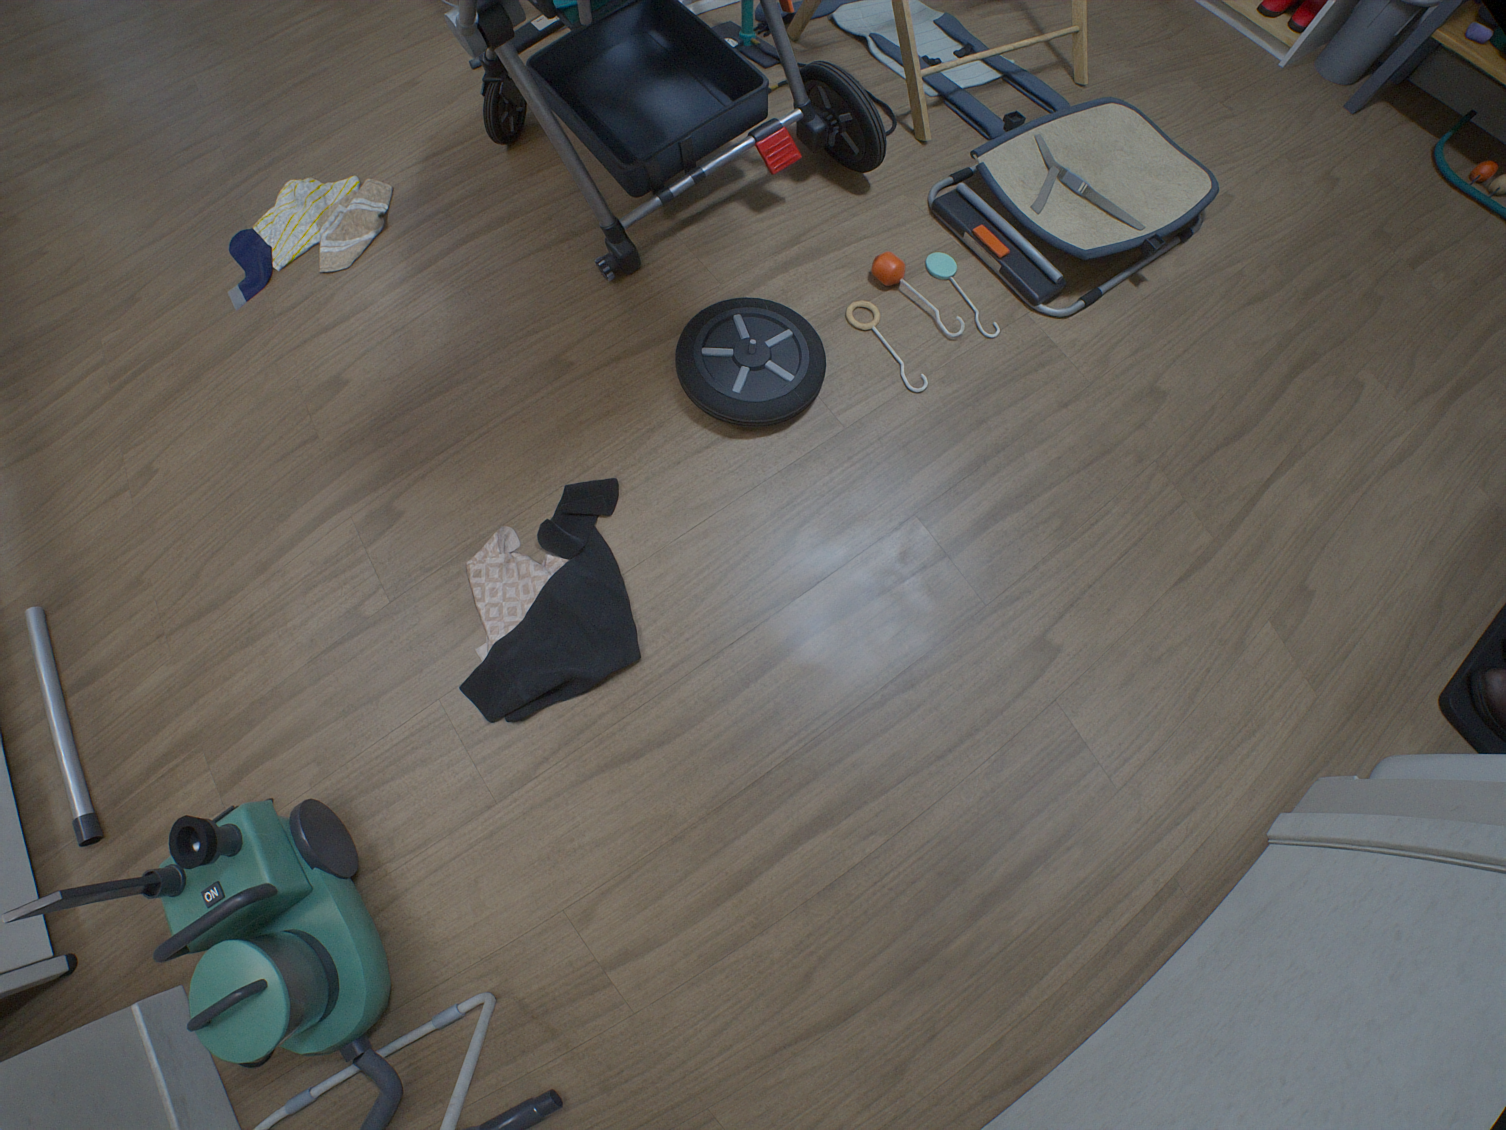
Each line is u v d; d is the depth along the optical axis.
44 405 1.203
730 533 1.088
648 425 1.146
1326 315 1.253
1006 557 1.073
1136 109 1.323
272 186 1.380
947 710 1.003
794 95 1.125
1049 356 1.190
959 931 0.904
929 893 0.923
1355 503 1.105
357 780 0.971
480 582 1.047
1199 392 1.174
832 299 1.223
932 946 0.899
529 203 1.310
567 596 1.027
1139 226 1.191
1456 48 1.282
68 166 1.460
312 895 0.808
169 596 1.061
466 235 1.288
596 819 0.960
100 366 1.231
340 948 0.787
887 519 1.093
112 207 1.398
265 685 1.014
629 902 0.924
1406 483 1.120
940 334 1.201
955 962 0.890
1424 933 0.570
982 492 1.107
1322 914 0.690
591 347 1.194
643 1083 0.839
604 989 0.884
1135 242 1.152
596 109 1.168
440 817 0.957
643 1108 0.827
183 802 0.949
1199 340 1.213
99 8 1.707
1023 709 1.001
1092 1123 0.668
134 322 1.266
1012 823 0.950
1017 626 1.040
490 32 0.767
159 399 1.194
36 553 1.090
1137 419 1.152
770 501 1.103
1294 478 1.120
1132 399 1.165
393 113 1.441
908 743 0.989
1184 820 0.939
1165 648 1.024
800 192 1.308
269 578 1.070
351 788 0.967
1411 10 1.351
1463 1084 0.447
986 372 1.177
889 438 1.136
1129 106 1.320
